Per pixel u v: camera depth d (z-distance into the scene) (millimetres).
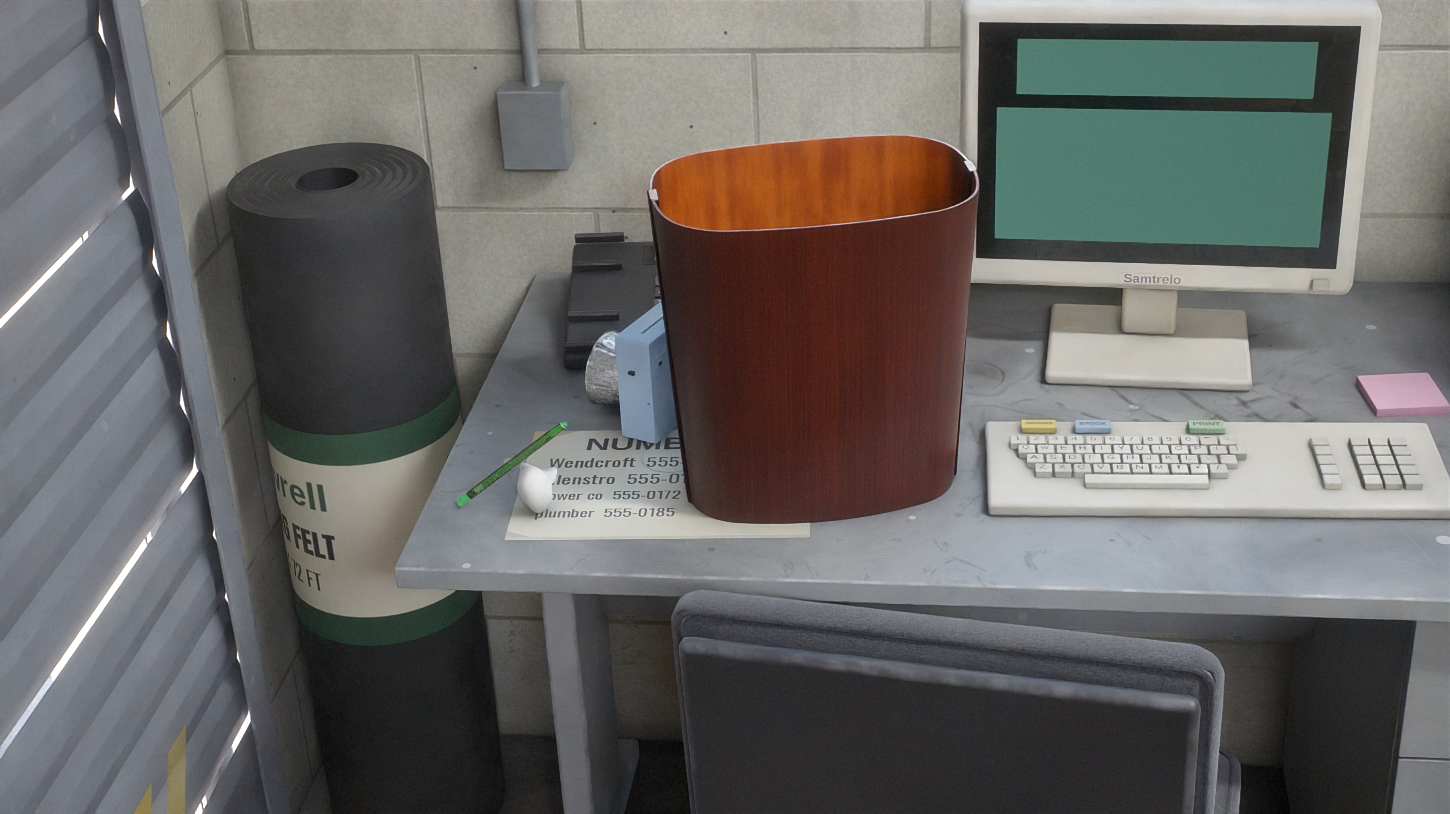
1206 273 2231
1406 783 2000
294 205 2341
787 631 1613
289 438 2462
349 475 2460
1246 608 1905
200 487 2294
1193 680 1537
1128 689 1536
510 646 2885
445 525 2069
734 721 1642
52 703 1946
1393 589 1892
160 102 2323
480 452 2196
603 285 2427
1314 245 2193
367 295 2361
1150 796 1572
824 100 2443
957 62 2400
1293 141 2143
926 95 2424
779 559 1985
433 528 2065
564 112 2455
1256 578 1918
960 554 1978
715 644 1612
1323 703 2436
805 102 2447
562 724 2553
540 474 2060
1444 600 1875
